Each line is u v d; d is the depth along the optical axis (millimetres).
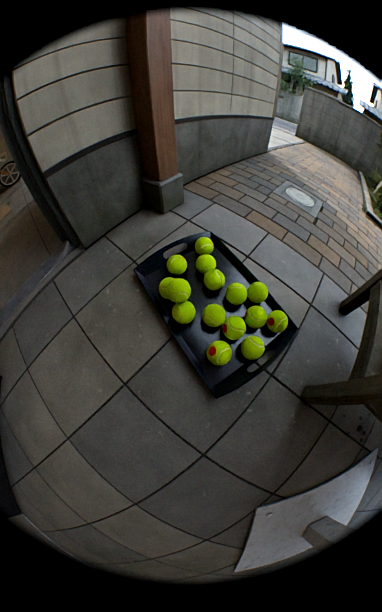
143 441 383
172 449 374
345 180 1226
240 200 827
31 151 269
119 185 614
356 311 540
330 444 325
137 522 220
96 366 480
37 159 293
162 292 530
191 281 603
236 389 451
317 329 518
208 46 199
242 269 606
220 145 844
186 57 248
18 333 515
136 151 549
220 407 430
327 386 332
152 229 727
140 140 505
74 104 235
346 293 584
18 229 843
